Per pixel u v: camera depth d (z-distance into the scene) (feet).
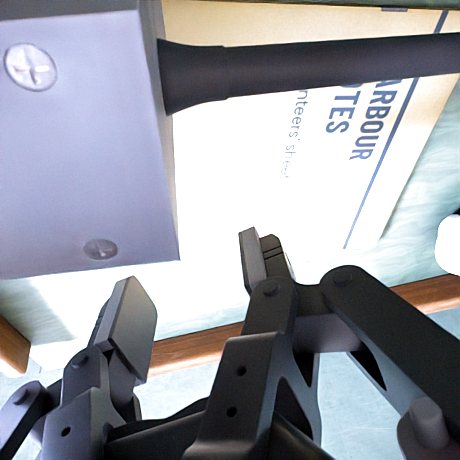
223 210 0.771
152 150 0.197
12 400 0.379
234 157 0.687
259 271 0.398
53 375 2.768
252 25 0.538
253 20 0.534
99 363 0.378
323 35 0.563
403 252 0.988
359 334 0.290
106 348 0.418
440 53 0.269
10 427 0.355
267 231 0.834
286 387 0.297
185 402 2.502
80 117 0.180
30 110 0.175
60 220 0.222
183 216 0.766
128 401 0.409
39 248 0.236
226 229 0.810
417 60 0.269
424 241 0.970
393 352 0.256
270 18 0.535
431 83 0.646
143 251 0.249
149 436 0.286
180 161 0.675
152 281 0.911
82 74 0.166
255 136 0.664
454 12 0.570
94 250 0.245
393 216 0.885
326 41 0.268
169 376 2.631
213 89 0.262
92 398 0.320
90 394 0.320
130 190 0.213
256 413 0.241
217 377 0.278
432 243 0.981
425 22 0.573
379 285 0.309
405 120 0.690
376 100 0.652
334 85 0.277
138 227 0.233
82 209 0.219
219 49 0.259
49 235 0.230
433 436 0.217
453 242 0.834
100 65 0.164
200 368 2.634
